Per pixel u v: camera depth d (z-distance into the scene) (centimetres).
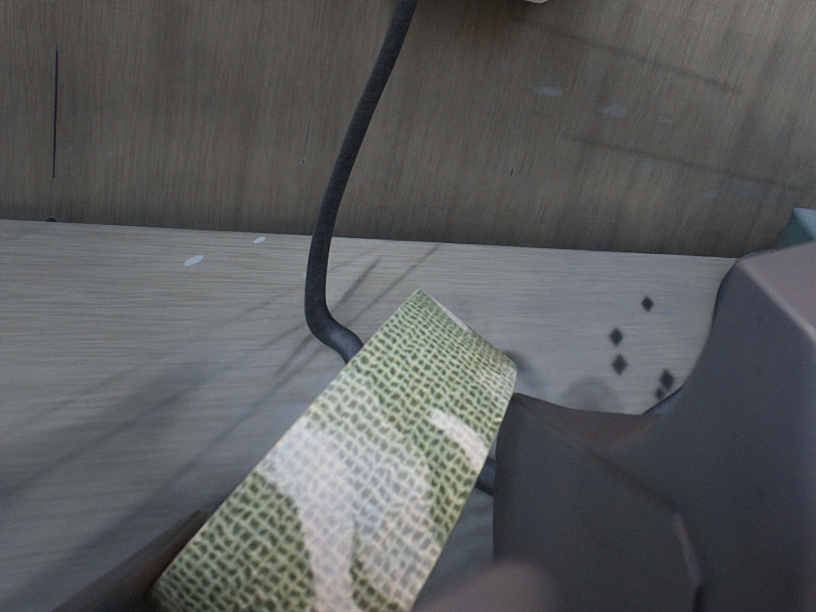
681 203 24.0
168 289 14.5
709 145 23.3
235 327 13.9
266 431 11.5
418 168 19.7
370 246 18.6
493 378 6.8
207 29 16.2
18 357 11.6
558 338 16.6
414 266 18.1
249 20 16.4
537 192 21.5
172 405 11.5
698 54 21.6
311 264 13.7
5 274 13.6
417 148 19.4
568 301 18.5
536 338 16.3
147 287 14.4
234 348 13.2
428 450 5.4
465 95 19.3
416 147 19.4
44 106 15.6
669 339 17.9
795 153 25.0
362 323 15.1
